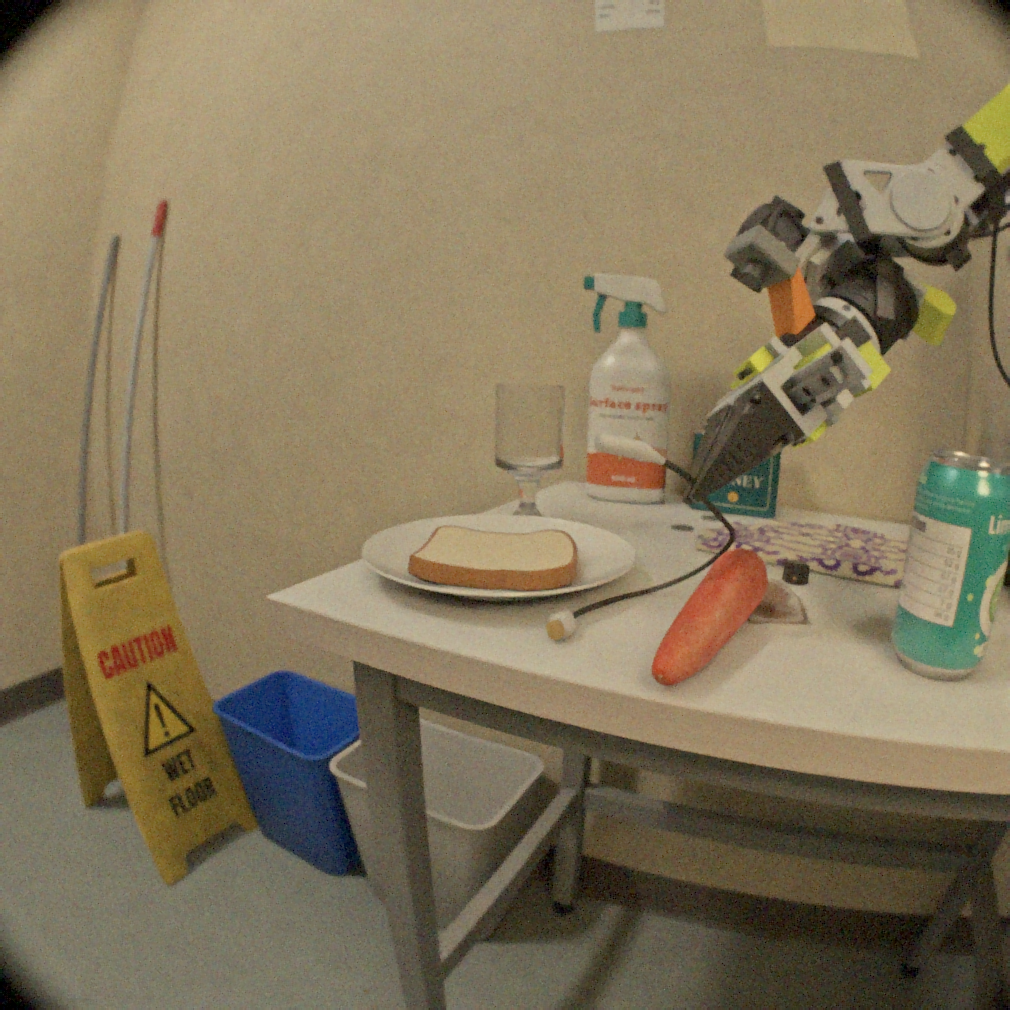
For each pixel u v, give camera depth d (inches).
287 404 42.53
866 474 27.15
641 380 27.24
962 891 24.62
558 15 28.27
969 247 17.99
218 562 49.91
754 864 33.39
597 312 27.91
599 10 27.17
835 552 20.18
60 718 52.51
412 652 13.89
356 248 37.46
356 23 34.04
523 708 12.85
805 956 31.15
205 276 44.72
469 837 30.91
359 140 35.82
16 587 50.58
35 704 52.48
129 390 47.13
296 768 36.57
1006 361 16.50
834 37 22.15
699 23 25.14
